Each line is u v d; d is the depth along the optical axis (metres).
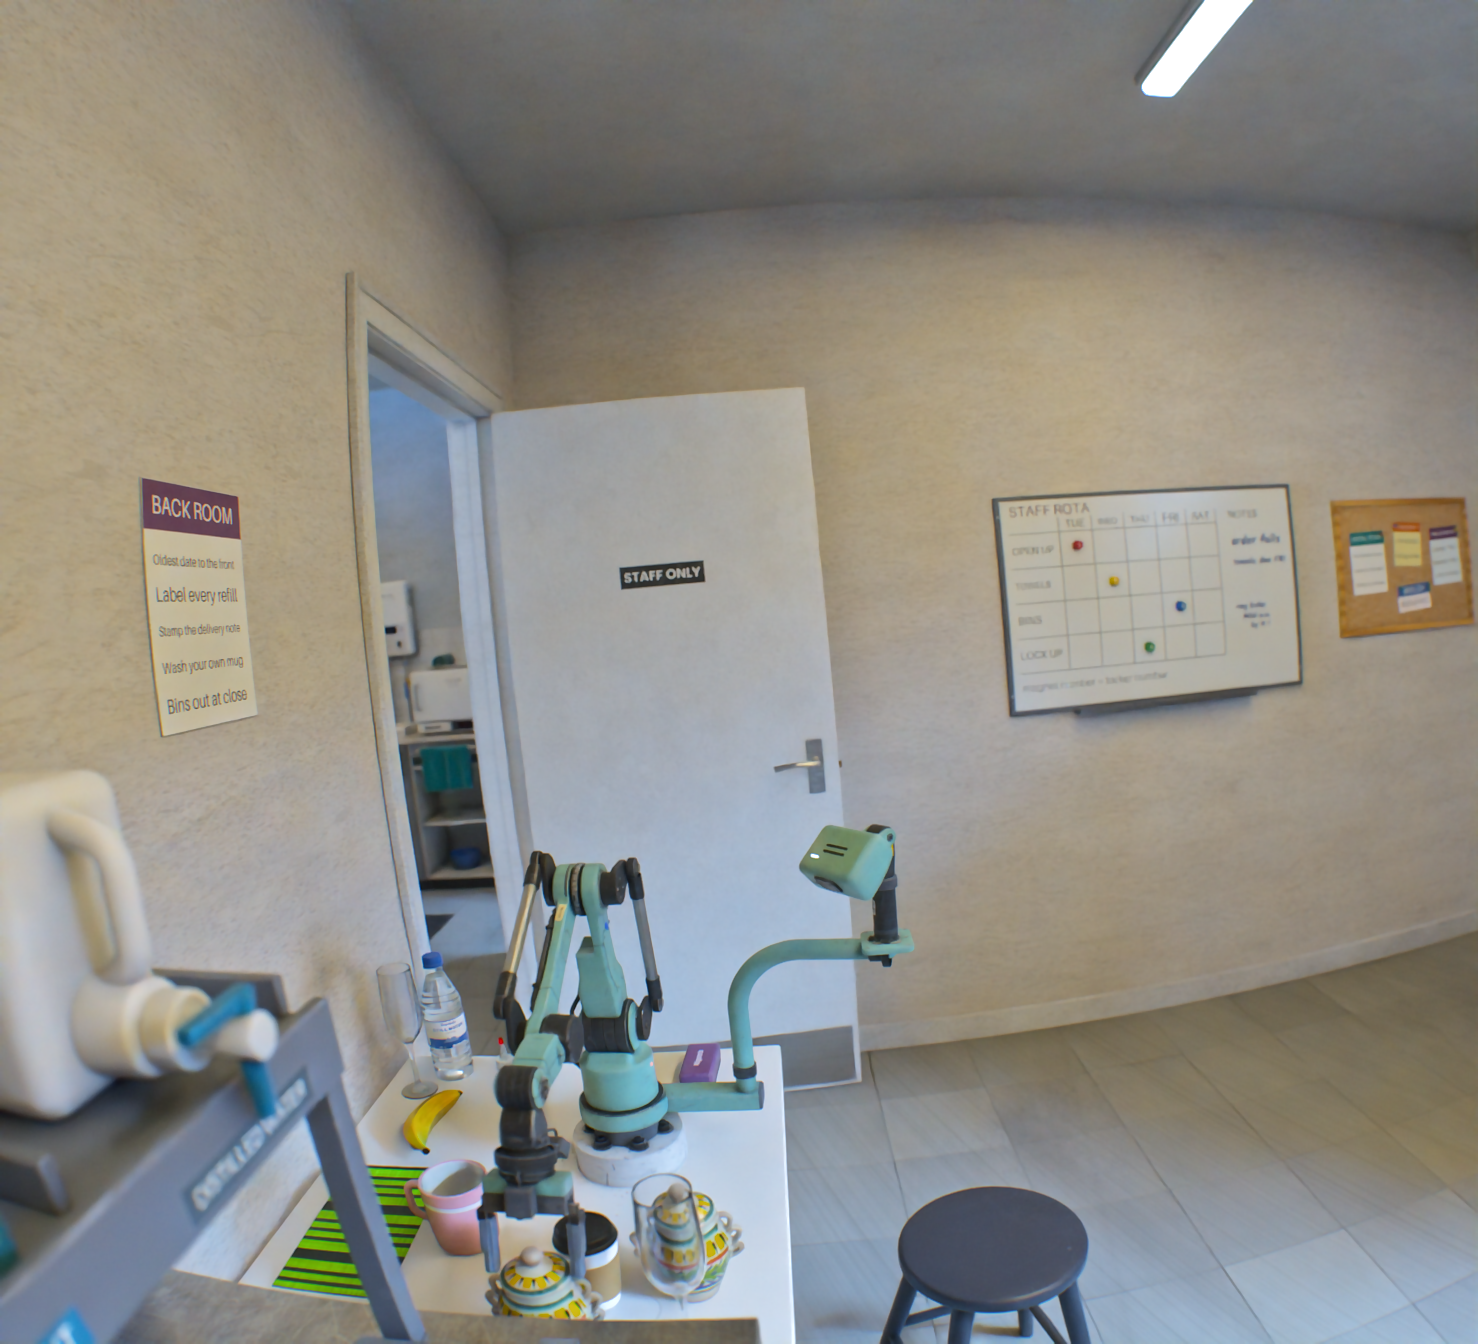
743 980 1.040
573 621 2.315
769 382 2.542
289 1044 0.468
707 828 2.370
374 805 1.408
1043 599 2.555
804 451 2.341
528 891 0.948
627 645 2.330
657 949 2.375
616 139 2.013
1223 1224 1.548
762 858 2.385
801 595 2.359
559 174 2.164
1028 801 2.607
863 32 1.614
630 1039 1.009
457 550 2.347
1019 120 2.011
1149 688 2.567
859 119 2.003
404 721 5.061
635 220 2.516
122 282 0.794
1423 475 2.535
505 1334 0.553
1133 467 2.547
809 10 1.527
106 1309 0.249
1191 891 2.620
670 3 1.470
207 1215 0.346
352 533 1.414
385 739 1.442
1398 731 2.586
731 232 2.516
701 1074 1.210
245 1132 0.401
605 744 2.338
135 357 0.830
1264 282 2.506
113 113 0.727
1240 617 2.553
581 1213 0.699
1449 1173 1.448
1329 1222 1.445
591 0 1.430
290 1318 0.543
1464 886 2.616
